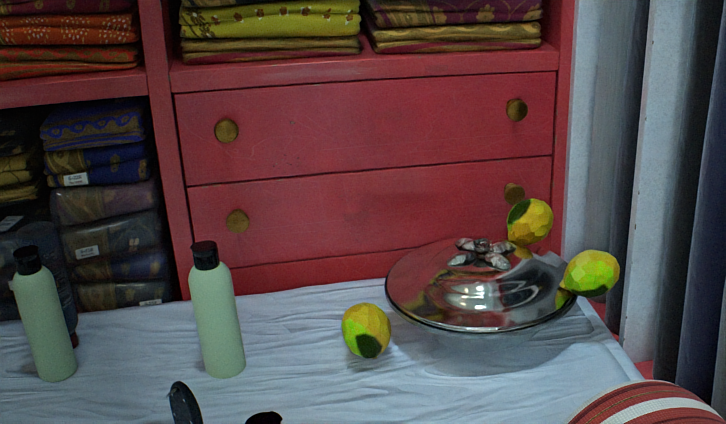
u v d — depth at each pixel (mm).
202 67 1025
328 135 1122
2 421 815
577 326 1110
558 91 1225
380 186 1185
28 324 854
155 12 960
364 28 1254
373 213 1199
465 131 1199
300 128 1102
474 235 1280
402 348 1030
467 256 1034
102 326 1010
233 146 1076
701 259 936
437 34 1131
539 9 1181
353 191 1172
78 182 1026
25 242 869
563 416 930
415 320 978
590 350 1060
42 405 851
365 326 952
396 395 942
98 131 1013
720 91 855
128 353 963
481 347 1012
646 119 991
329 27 1077
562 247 1340
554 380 993
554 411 939
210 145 1063
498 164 1242
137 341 987
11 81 942
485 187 1251
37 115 1059
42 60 956
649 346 1154
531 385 983
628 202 1119
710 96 926
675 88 987
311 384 948
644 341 1146
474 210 1261
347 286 1158
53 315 868
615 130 1167
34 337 862
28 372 901
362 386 955
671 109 998
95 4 942
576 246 1337
